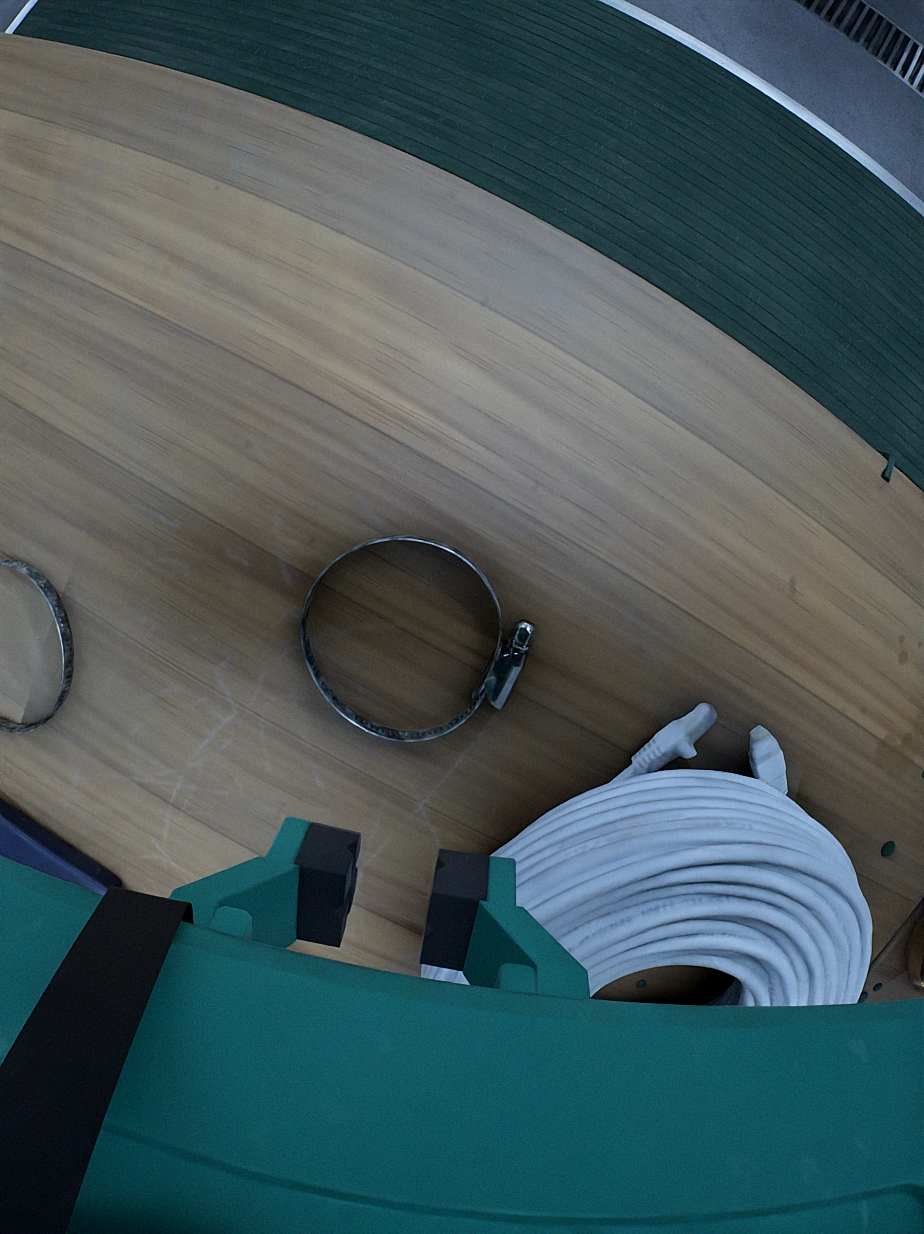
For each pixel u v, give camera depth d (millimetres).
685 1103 73
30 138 201
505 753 261
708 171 978
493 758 261
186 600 246
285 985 84
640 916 215
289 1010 80
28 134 200
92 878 257
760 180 979
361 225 219
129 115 203
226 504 239
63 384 226
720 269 1017
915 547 249
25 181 206
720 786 242
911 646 257
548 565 247
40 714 253
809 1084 76
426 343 229
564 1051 81
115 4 844
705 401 236
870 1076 77
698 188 985
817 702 261
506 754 261
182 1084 64
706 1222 57
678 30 911
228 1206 52
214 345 227
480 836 268
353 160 213
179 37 881
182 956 83
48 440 231
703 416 237
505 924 118
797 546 247
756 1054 82
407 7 893
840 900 217
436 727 255
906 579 251
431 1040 80
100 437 232
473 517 243
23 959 73
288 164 213
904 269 1012
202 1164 56
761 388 235
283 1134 62
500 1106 71
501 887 128
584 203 990
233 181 213
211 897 107
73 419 230
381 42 909
